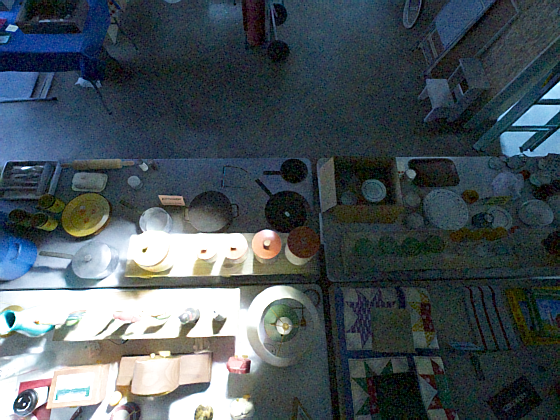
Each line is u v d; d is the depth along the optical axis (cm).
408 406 116.0
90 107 265.8
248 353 125.8
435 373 121.7
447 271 142.6
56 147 248.0
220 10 323.9
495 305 136.4
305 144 257.3
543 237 136.3
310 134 261.7
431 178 162.5
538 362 128.0
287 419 116.9
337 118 269.7
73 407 110.5
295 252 109.1
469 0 238.8
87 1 212.1
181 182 157.0
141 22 312.3
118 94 272.7
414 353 124.6
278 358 85.5
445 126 270.0
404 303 130.8
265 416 117.1
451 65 266.3
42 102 266.3
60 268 137.3
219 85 280.9
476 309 135.3
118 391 118.8
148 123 260.8
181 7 323.8
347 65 296.8
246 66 291.9
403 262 129.5
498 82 228.7
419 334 127.3
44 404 116.1
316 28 317.3
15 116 259.3
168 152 249.6
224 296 121.4
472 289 137.5
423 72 284.2
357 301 129.4
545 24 189.9
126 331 115.1
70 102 267.3
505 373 125.9
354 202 151.3
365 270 127.6
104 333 114.5
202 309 119.2
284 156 251.7
